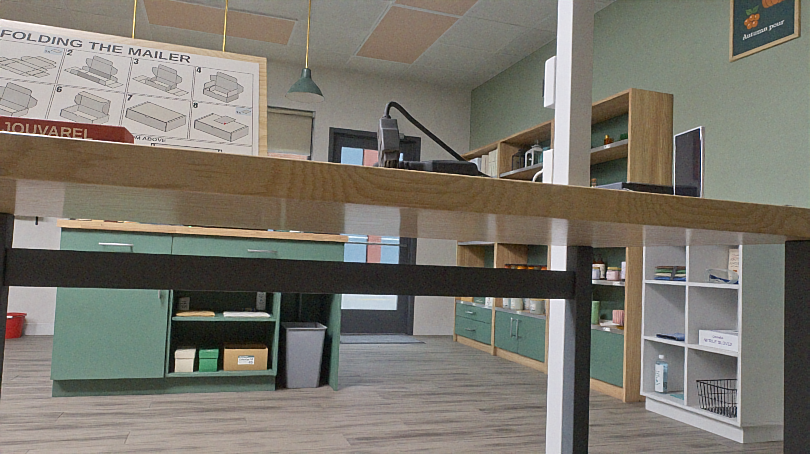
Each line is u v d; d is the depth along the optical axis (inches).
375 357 184.08
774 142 116.77
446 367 171.53
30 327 201.12
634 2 158.94
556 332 51.66
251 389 130.55
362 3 175.79
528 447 98.35
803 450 29.15
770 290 108.97
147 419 105.39
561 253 51.62
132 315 121.20
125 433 96.77
